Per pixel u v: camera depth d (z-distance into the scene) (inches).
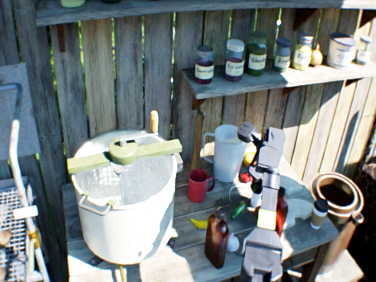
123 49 54.39
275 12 60.39
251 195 61.40
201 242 53.27
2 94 50.31
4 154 55.02
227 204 59.49
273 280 30.14
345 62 62.71
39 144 56.90
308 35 60.08
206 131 67.91
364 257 87.69
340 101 77.24
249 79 57.83
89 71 54.18
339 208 66.31
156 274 48.53
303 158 81.92
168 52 57.34
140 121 61.75
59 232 67.30
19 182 37.12
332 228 56.28
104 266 48.83
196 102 60.81
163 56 57.38
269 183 35.69
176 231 54.56
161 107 61.91
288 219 56.15
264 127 72.66
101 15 42.66
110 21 51.58
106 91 56.84
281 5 50.70
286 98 71.98
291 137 77.01
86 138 59.63
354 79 71.29
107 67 54.93
